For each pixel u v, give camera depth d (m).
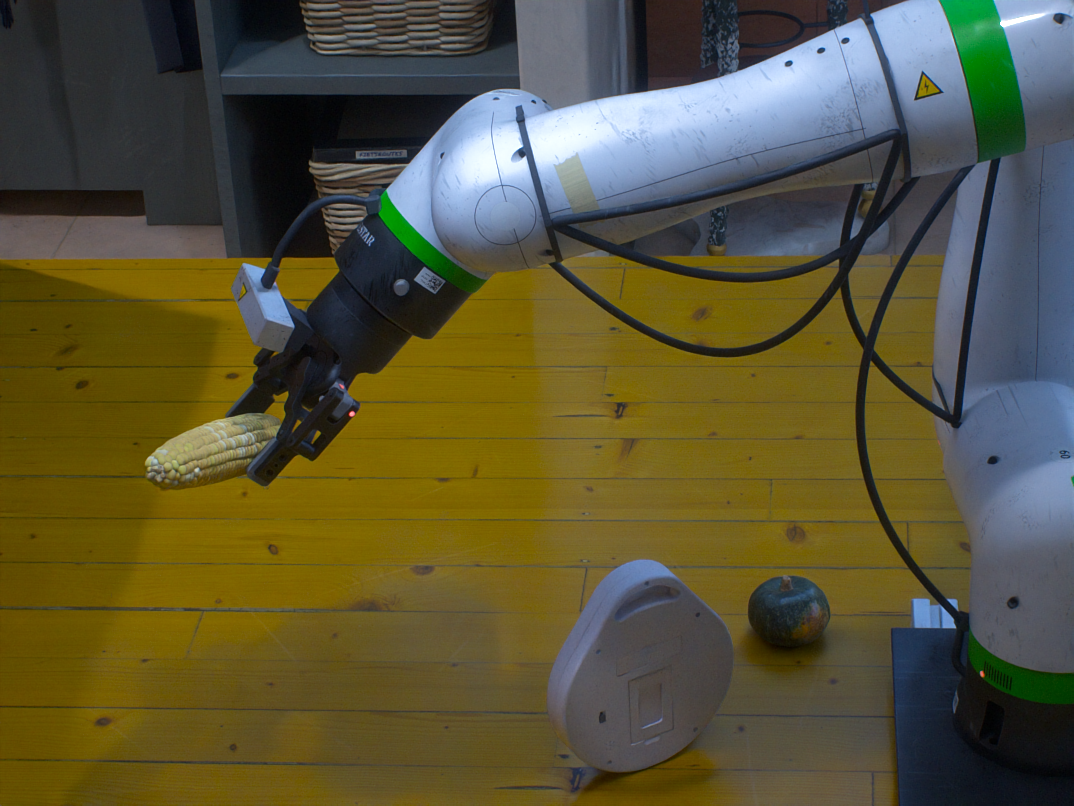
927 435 2.623
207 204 4.847
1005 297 2.095
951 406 2.162
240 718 2.276
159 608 2.426
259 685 2.316
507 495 2.565
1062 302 2.105
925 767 2.100
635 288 2.921
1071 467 2.004
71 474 2.637
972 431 2.102
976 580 2.061
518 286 2.938
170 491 2.601
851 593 2.394
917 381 2.716
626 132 1.818
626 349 2.803
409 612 2.401
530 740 2.230
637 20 4.918
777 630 2.301
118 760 2.233
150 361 2.830
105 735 2.264
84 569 2.488
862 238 1.845
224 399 2.752
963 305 2.119
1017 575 2.012
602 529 2.505
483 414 2.700
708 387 2.726
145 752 2.241
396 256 1.966
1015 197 2.060
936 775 2.091
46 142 4.817
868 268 2.935
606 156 1.814
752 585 2.412
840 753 2.195
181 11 4.342
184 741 2.252
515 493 2.567
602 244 1.824
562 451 2.630
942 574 2.413
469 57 4.261
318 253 4.751
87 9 4.672
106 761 2.233
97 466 2.648
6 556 2.514
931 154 1.818
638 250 4.701
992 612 2.049
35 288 2.990
